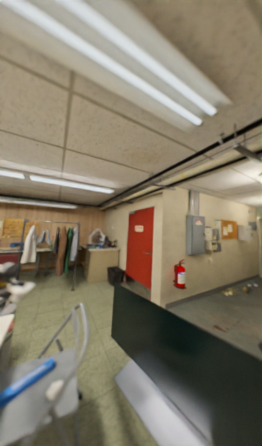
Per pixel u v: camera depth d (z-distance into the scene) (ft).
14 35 1.534
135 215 9.043
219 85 2.220
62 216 12.586
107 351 4.076
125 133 3.391
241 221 10.703
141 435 2.430
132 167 5.220
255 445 1.935
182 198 7.511
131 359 3.825
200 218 7.567
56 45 1.672
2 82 2.272
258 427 1.935
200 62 1.927
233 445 2.098
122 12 1.418
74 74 2.120
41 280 9.336
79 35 1.619
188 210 7.680
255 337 4.804
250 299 7.556
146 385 3.196
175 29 1.620
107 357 3.886
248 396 2.045
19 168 5.623
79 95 2.452
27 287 1.948
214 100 2.367
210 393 2.387
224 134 3.302
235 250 9.899
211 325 5.352
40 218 11.737
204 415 2.411
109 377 3.364
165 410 2.761
